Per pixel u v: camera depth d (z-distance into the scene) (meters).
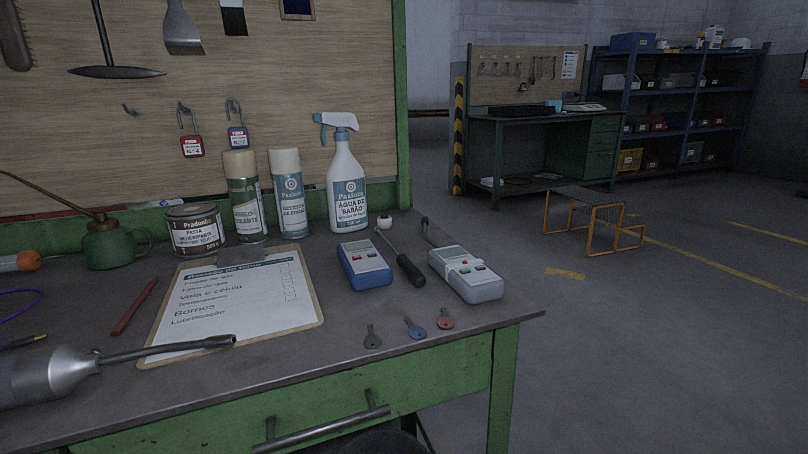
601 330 1.867
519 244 2.907
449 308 0.543
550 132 4.383
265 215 0.887
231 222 0.865
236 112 0.775
